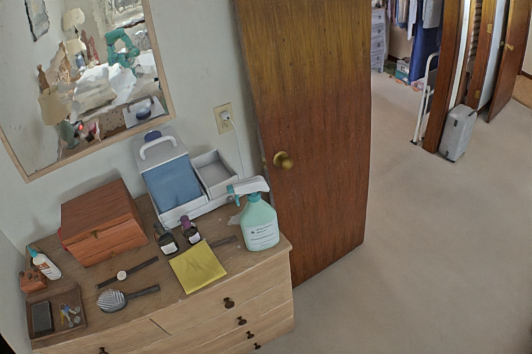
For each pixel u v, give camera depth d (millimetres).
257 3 866
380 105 3162
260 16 889
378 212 2005
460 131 2095
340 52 1112
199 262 787
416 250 1696
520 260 1394
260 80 981
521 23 2266
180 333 788
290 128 1125
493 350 972
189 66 945
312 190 1328
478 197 1946
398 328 1291
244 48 914
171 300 696
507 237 1581
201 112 1053
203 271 765
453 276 1475
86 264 760
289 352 1273
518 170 2082
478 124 2720
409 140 2624
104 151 906
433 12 1949
